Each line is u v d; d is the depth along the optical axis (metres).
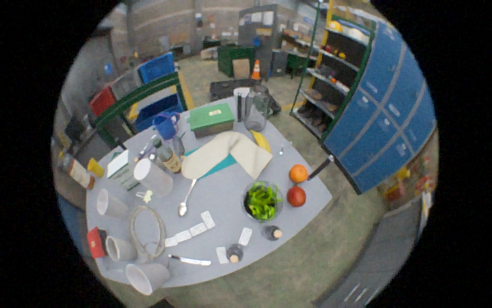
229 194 0.338
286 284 0.548
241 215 0.304
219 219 0.294
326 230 0.832
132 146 0.418
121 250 0.118
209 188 0.345
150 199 0.294
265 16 1.334
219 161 0.397
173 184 0.341
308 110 1.607
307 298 0.390
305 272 0.603
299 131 1.580
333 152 1.241
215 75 2.739
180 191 0.330
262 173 0.383
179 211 0.286
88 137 0.425
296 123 1.678
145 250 0.193
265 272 0.643
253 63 2.557
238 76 2.544
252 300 0.453
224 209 0.311
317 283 0.492
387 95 0.395
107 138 0.631
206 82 2.446
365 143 0.796
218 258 0.228
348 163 1.068
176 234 0.246
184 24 3.475
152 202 0.294
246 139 0.458
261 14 1.354
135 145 0.422
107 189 0.271
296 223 0.290
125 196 0.282
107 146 0.683
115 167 0.224
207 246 0.245
